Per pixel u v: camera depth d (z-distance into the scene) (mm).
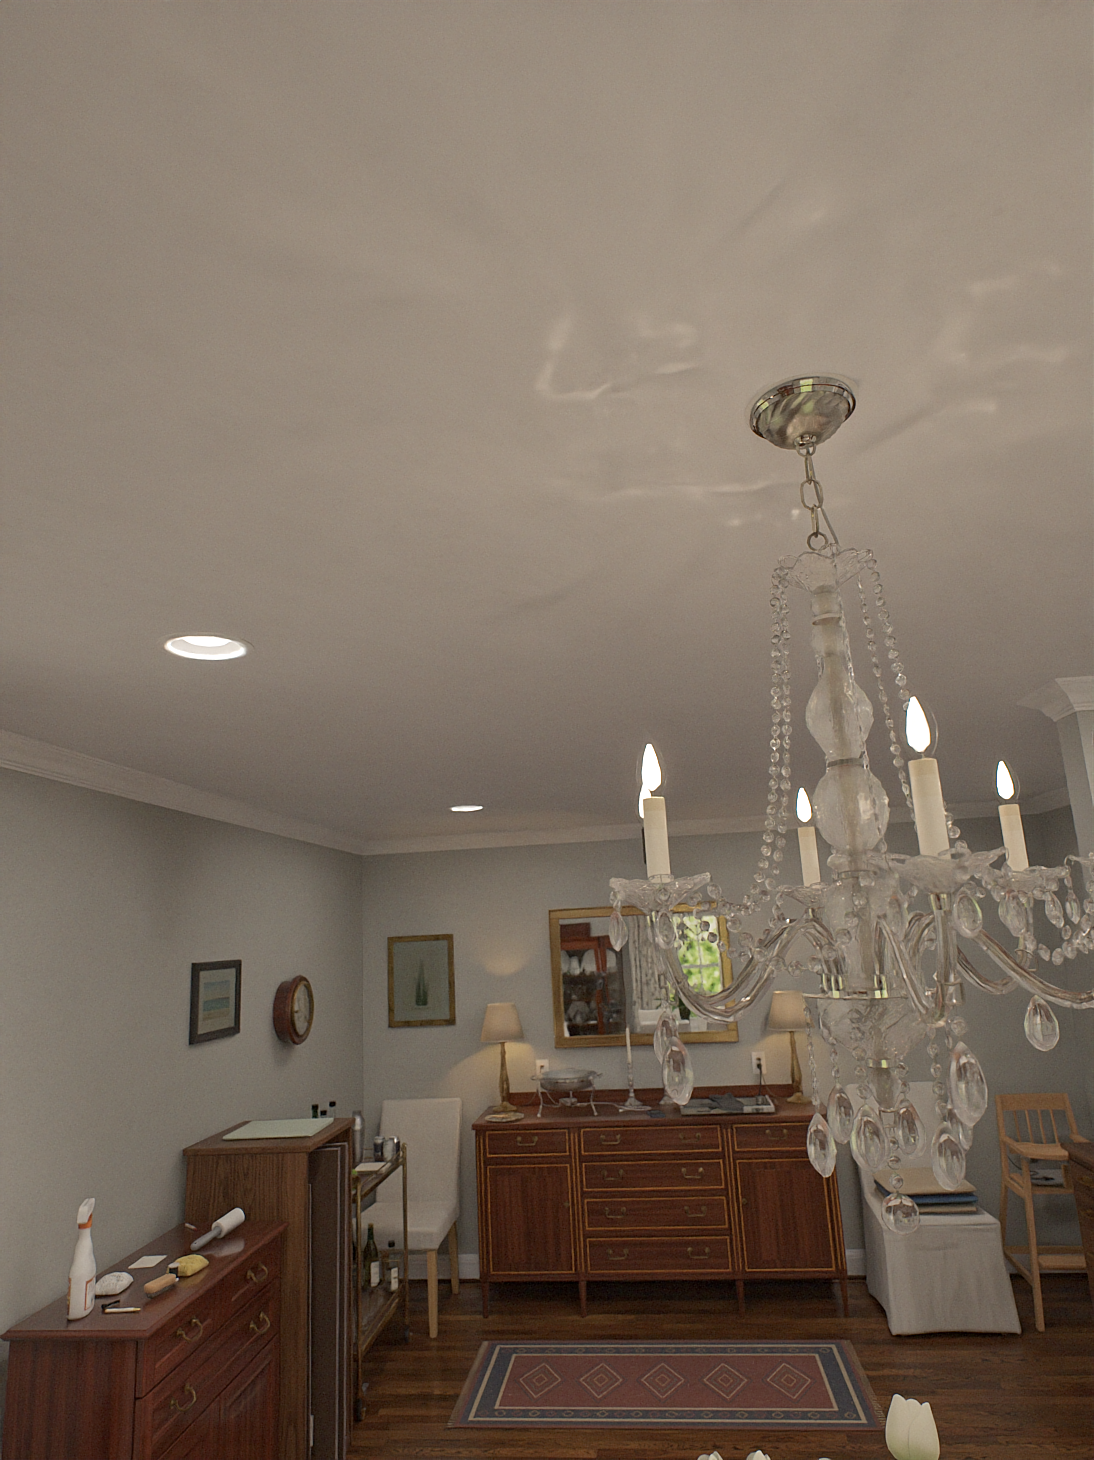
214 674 2056
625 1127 4628
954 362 1032
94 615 1664
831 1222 4424
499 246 824
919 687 2497
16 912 2554
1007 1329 4032
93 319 891
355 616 1737
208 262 825
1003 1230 4612
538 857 5470
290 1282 3145
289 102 673
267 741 2749
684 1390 3709
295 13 609
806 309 930
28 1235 2506
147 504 1263
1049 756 3740
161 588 1557
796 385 1042
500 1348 4171
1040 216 821
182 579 1523
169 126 687
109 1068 2923
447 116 691
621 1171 4583
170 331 914
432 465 1198
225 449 1135
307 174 737
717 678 2302
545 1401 3678
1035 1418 3384
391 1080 5299
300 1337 3104
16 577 1482
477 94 674
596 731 2841
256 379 998
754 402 1078
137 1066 3078
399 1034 5349
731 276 877
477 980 5360
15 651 1836
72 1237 2686
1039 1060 4911
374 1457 3349
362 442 1135
